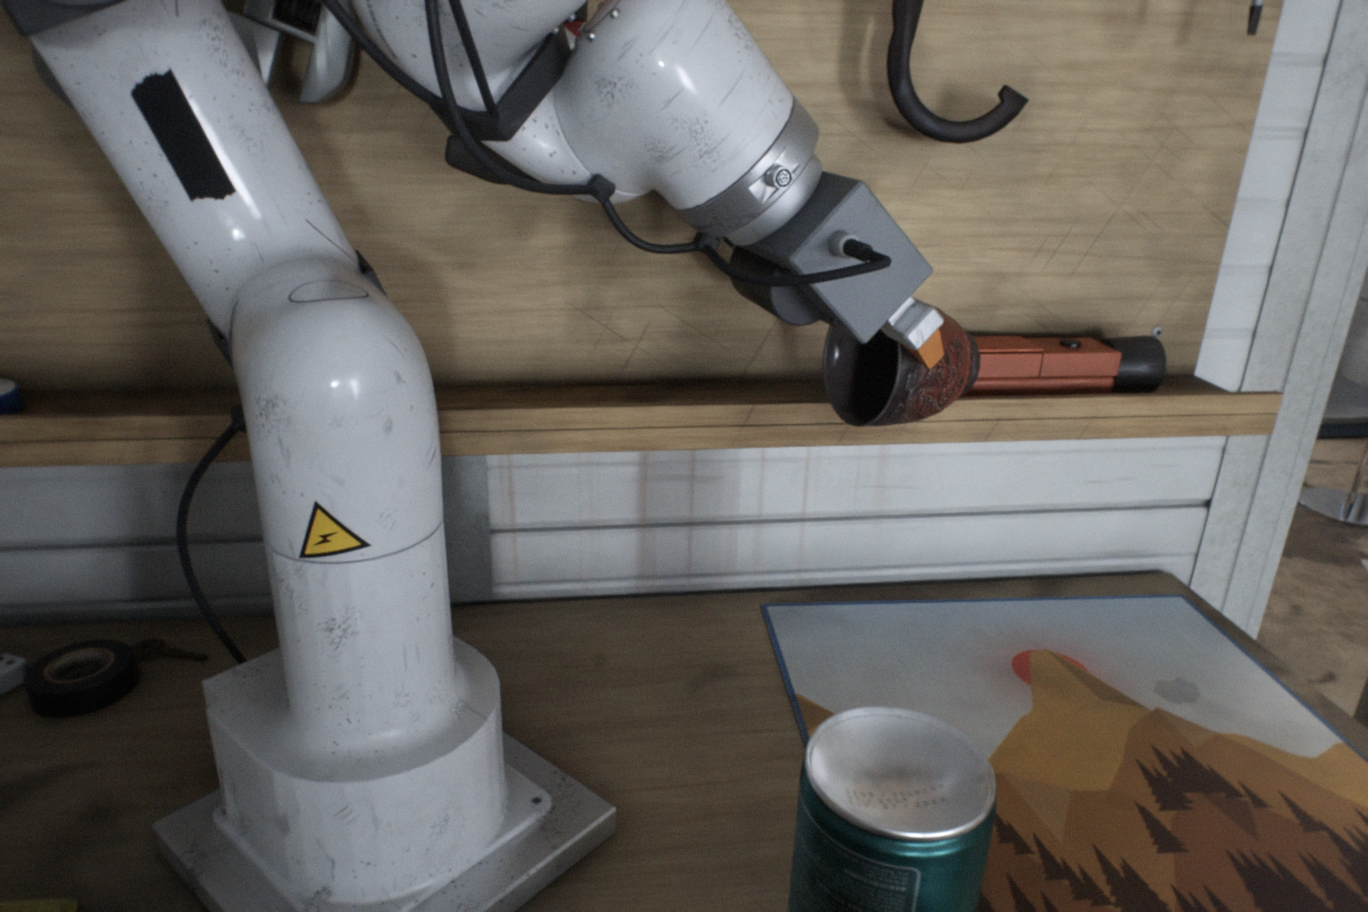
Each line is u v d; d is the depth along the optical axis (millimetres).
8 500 672
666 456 727
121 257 594
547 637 703
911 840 277
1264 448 794
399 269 619
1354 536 2881
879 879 283
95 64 412
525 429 577
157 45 416
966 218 657
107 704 614
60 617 710
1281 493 813
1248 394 637
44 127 562
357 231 607
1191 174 667
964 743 317
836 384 561
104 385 622
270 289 420
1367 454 2990
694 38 398
